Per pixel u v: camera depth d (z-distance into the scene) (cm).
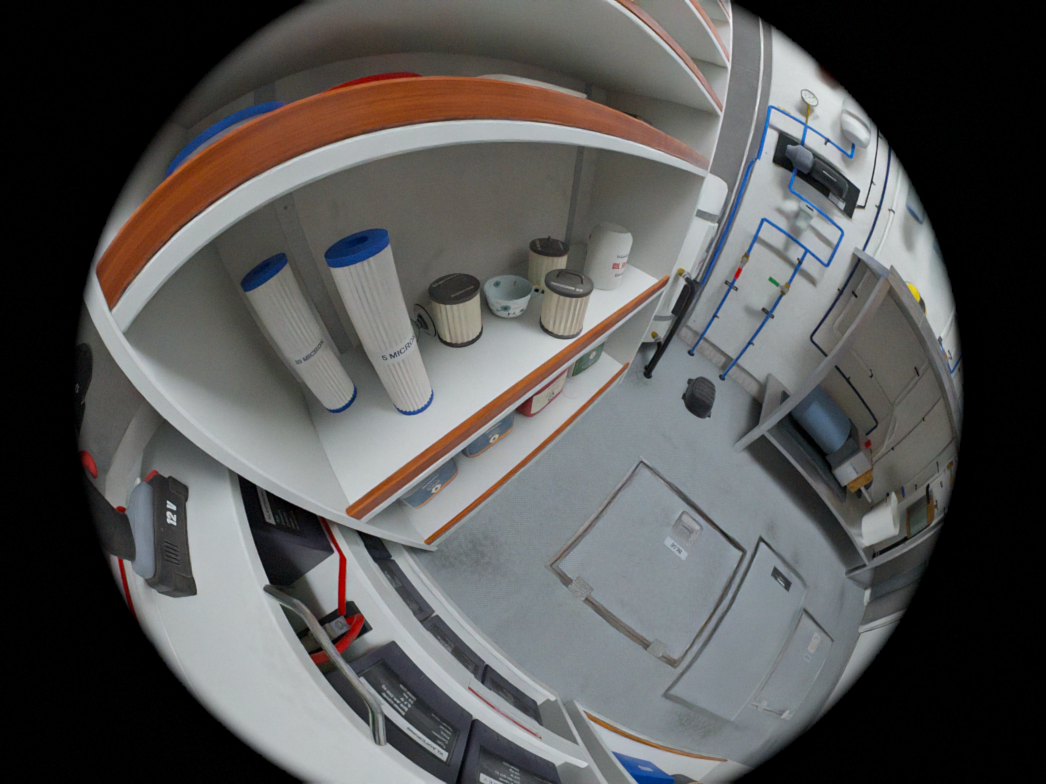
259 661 5.7
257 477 13.5
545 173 48.7
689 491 76.0
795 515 65.3
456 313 40.3
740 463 81.4
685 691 34.2
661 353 93.1
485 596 58.0
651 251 61.9
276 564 23.6
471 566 62.8
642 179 50.1
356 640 25.8
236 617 7.2
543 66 25.0
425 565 61.7
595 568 63.1
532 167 45.5
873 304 21.8
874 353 37.7
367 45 8.3
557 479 78.9
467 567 62.5
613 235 48.3
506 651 48.6
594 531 69.6
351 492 30.1
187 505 10.9
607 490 77.0
